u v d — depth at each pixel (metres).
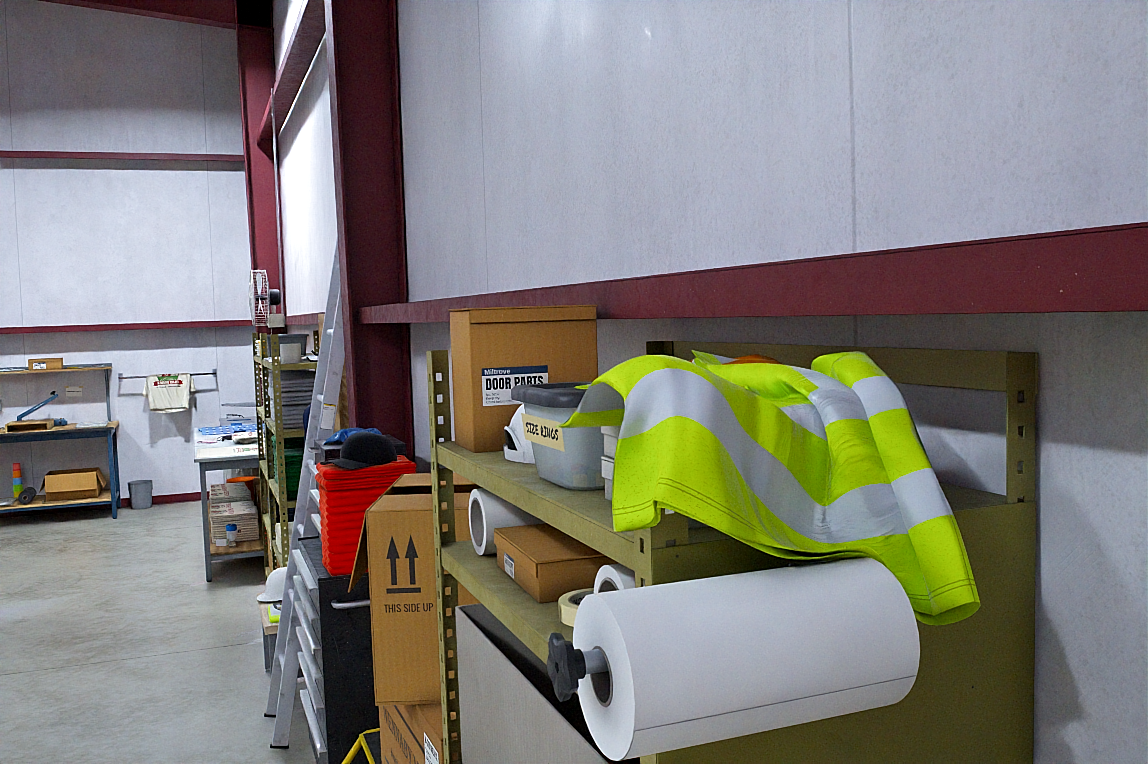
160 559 7.983
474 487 2.447
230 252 10.645
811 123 1.455
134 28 10.191
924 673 1.039
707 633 0.779
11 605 6.732
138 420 10.404
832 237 1.424
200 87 10.450
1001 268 0.862
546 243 2.558
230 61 10.542
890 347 1.317
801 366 1.495
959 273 0.910
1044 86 1.055
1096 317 1.010
